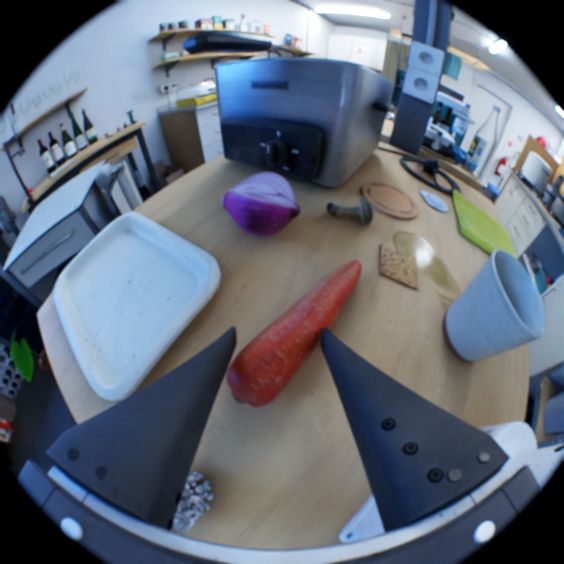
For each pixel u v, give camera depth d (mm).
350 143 217
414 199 301
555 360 373
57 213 354
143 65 750
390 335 169
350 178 320
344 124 192
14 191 449
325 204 270
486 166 2422
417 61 221
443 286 200
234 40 95
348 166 252
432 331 170
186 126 1235
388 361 156
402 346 163
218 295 189
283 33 1397
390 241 235
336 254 220
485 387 131
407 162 408
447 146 507
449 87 1603
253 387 110
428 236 247
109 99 758
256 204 177
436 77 228
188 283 192
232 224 243
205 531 73
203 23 665
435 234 252
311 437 125
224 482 103
